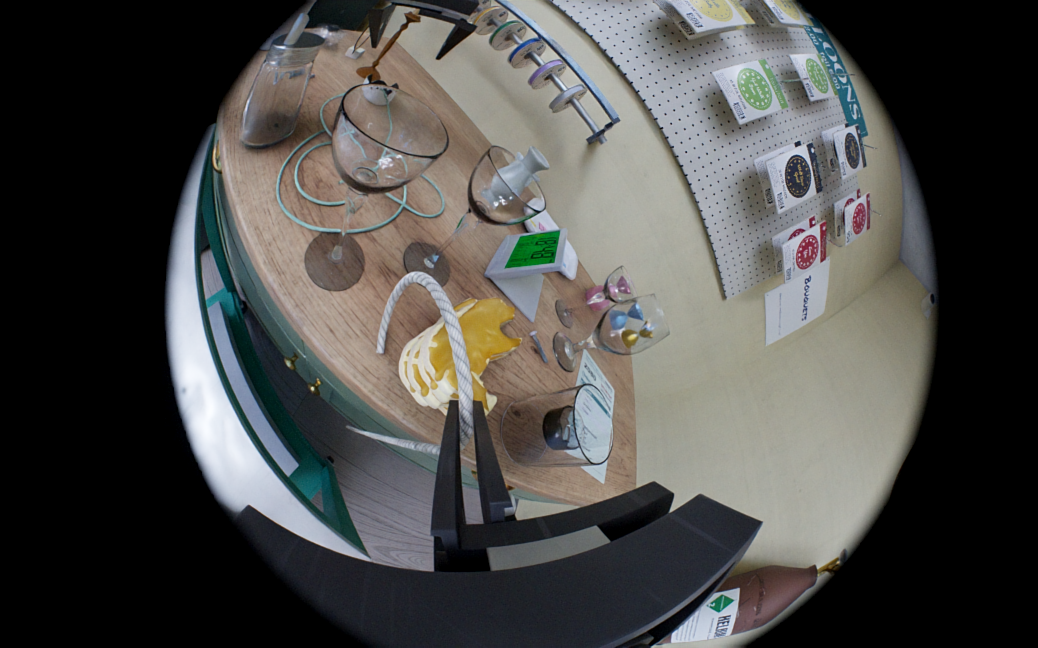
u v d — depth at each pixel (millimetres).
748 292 589
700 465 627
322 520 80
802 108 193
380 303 162
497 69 360
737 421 647
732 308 637
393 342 161
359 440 599
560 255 288
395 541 456
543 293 402
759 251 487
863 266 335
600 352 509
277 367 410
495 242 341
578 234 604
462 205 306
